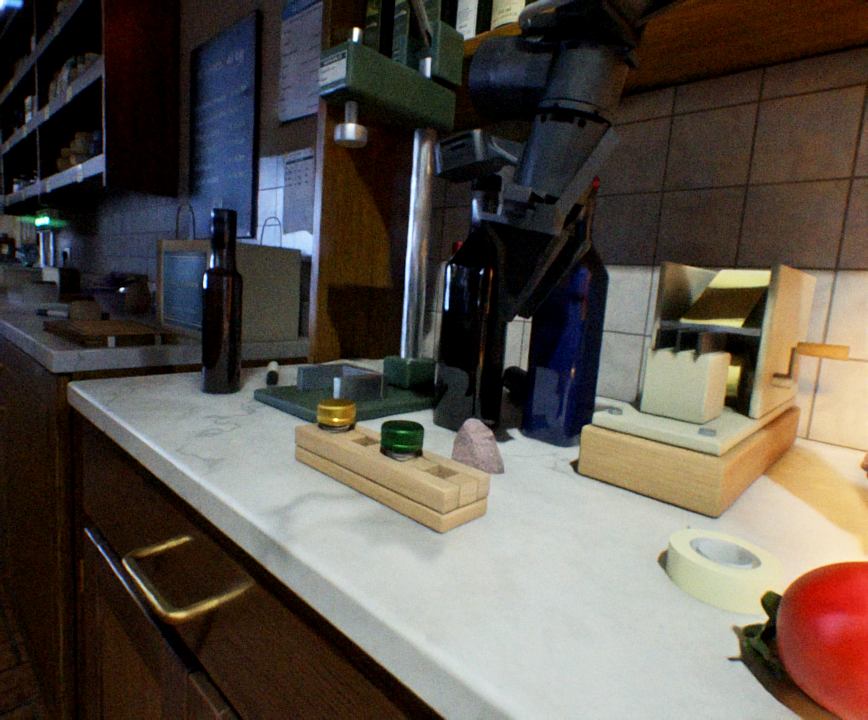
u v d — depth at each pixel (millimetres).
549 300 529
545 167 376
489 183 538
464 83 759
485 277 529
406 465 361
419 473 348
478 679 209
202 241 1101
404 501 347
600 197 795
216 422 535
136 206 2262
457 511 334
